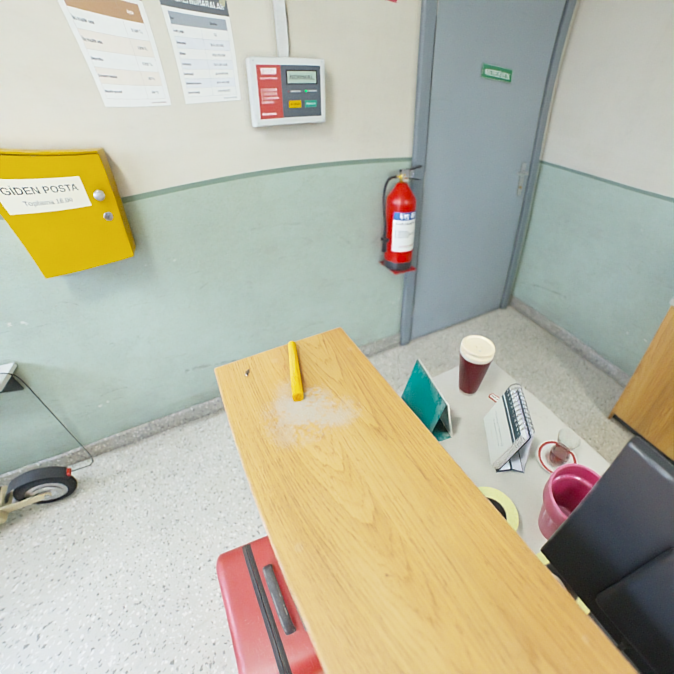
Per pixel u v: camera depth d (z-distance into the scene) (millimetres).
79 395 1358
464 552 381
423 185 1761
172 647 978
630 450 334
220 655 973
